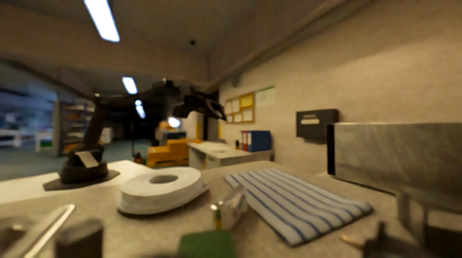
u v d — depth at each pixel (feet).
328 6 3.715
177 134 13.696
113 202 1.039
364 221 0.835
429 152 1.252
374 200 1.067
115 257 0.608
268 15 5.331
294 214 0.876
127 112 38.589
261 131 5.455
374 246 0.457
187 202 0.999
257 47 5.837
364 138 1.626
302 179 1.425
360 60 3.402
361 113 3.371
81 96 16.089
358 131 1.673
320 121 3.867
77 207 0.976
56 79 11.603
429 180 1.250
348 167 1.750
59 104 13.154
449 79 2.396
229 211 0.771
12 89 20.419
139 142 23.516
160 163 10.695
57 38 6.751
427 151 1.261
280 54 5.456
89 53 7.296
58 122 13.056
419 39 2.668
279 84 5.474
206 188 1.203
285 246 0.663
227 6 6.113
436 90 2.502
